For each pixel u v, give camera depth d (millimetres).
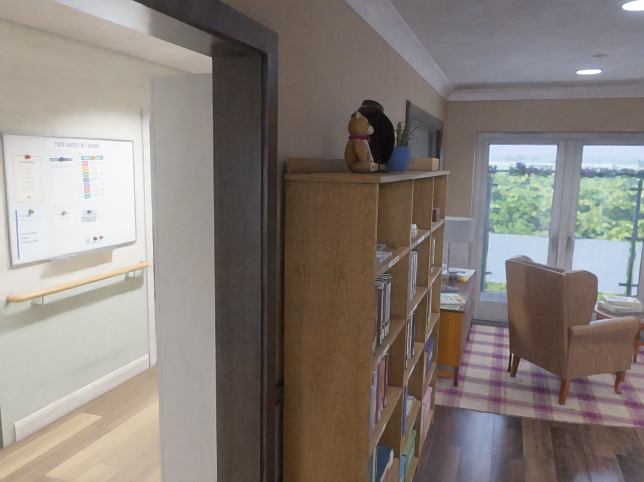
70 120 3420
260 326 1619
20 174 3086
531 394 3979
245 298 1623
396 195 2155
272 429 1722
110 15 1095
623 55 3562
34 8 2708
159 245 1867
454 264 5707
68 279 3498
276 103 1575
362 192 1576
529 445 3264
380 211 2187
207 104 1723
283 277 1764
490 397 3914
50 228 3317
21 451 3087
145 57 3966
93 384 3770
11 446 3138
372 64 2640
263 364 1645
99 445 3168
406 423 2602
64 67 3345
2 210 3006
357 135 1830
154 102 1792
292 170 1650
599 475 2961
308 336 1705
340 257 1629
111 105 3757
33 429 3299
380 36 2747
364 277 1610
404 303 2206
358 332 1642
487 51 3521
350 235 1608
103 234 3756
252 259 1596
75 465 2958
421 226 2745
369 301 1616
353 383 1672
